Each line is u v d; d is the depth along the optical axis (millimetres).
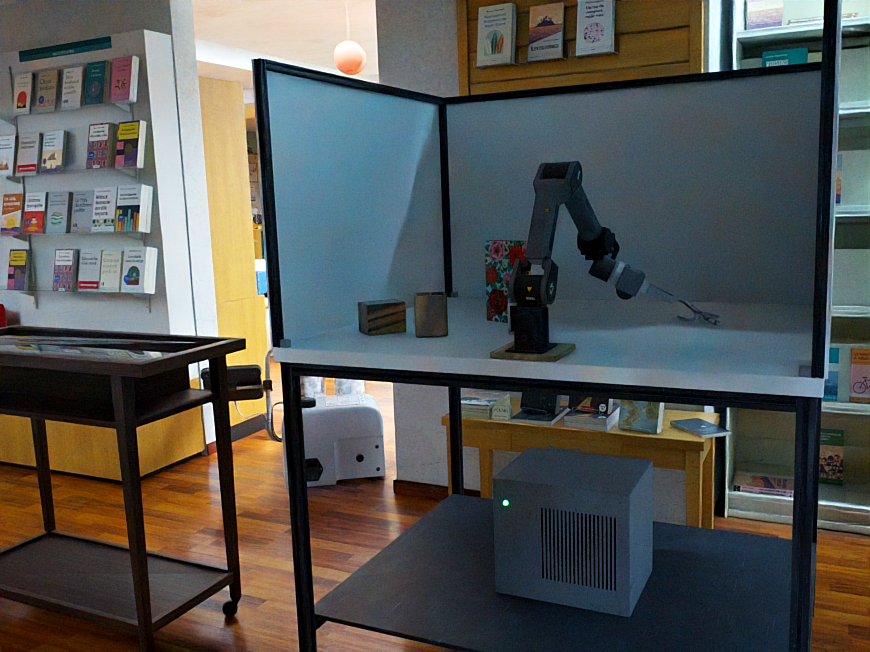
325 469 3515
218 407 2378
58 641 2374
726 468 3053
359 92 2202
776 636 1842
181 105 3854
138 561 2116
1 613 2553
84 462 3759
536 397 2873
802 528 1463
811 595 2020
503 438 2842
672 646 1817
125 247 3783
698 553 2275
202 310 4029
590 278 2525
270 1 6624
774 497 3004
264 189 1840
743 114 2266
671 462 2594
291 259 1952
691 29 2662
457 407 2749
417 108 2507
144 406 2240
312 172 2018
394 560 2302
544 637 1873
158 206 3766
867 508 2872
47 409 2247
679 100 2333
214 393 2365
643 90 2372
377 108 2291
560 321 2125
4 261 4546
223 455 2400
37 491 3659
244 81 10854
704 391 1494
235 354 4299
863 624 2306
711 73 2267
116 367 2037
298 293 1982
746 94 2255
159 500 3490
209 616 2487
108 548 2684
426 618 1977
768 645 1807
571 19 2839
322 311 2078
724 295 2360
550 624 1929
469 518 2583
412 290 2518
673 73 2718
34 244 4173
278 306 1880
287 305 1944
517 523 2038
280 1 6636
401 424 3419
